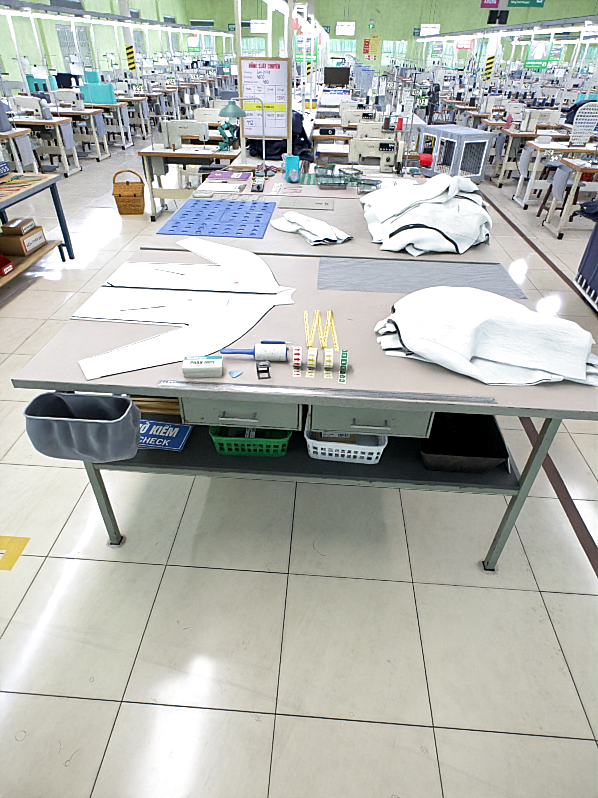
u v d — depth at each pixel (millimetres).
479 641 1705
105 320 1746
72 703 1518
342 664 1631
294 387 1432
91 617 1745
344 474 1683
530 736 1472
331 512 2162
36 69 6822
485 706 1536
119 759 1402
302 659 1641
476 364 1504
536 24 9886
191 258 2274
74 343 1615
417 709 1525
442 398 1403
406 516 2153
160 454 1744
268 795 1343
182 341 1630
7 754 1406
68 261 4539
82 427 1366
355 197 3262
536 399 1412
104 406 1497
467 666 1635
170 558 1952
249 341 1651
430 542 2042
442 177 2779
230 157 5114
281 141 4889
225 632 1711
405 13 25623
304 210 2978
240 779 1370
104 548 1983
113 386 1428
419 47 26361
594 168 4929
